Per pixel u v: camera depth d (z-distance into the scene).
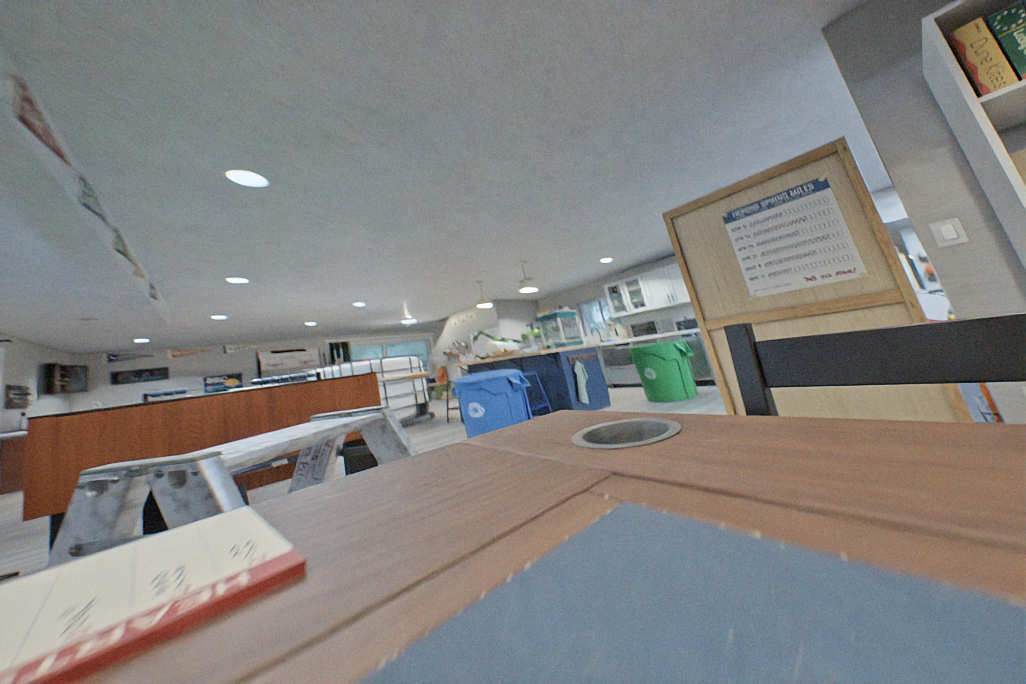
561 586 0.124
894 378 0.342
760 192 1.718
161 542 0.204
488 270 4.398
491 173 2.138
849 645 0.087
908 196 1.253
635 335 5.076
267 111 1.423
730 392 1.862
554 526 0.167
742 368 0.436
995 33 0.892
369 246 3.031
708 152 2.262
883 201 3.457
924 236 1.229
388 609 0.125
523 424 0.430
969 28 0.919
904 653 0.083
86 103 1.269
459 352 7.604
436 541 0.170
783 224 1.654
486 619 0.113
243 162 1.711
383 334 9.186
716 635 0.095
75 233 1.732
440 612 0.119
